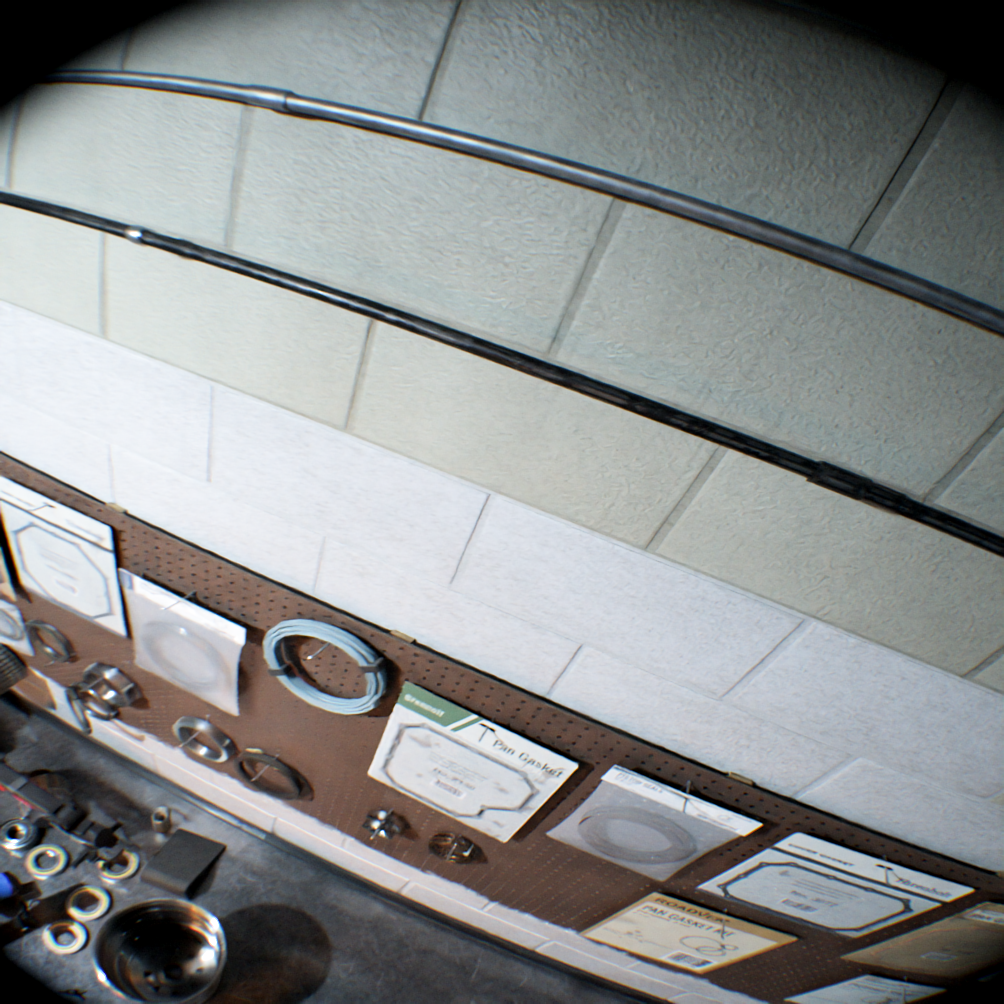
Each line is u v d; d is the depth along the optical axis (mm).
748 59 431
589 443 675
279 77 549
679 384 606
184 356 795
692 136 479
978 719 706
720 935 1113
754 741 849
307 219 632
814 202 478
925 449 561
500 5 458
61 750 1756
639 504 697
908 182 447
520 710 930
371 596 941
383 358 699
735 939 1109
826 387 561
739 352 570
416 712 998
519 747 946
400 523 834
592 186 509
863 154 445
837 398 564
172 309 757
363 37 505
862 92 418
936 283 481
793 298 528
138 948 1341
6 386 962
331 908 1608
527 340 632
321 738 1186
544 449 698
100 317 806
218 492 923
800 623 719
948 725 725
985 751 728
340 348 710
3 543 1207
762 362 568
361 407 748
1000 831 797
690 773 886
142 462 943
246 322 732
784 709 798
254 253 675
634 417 641
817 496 624
